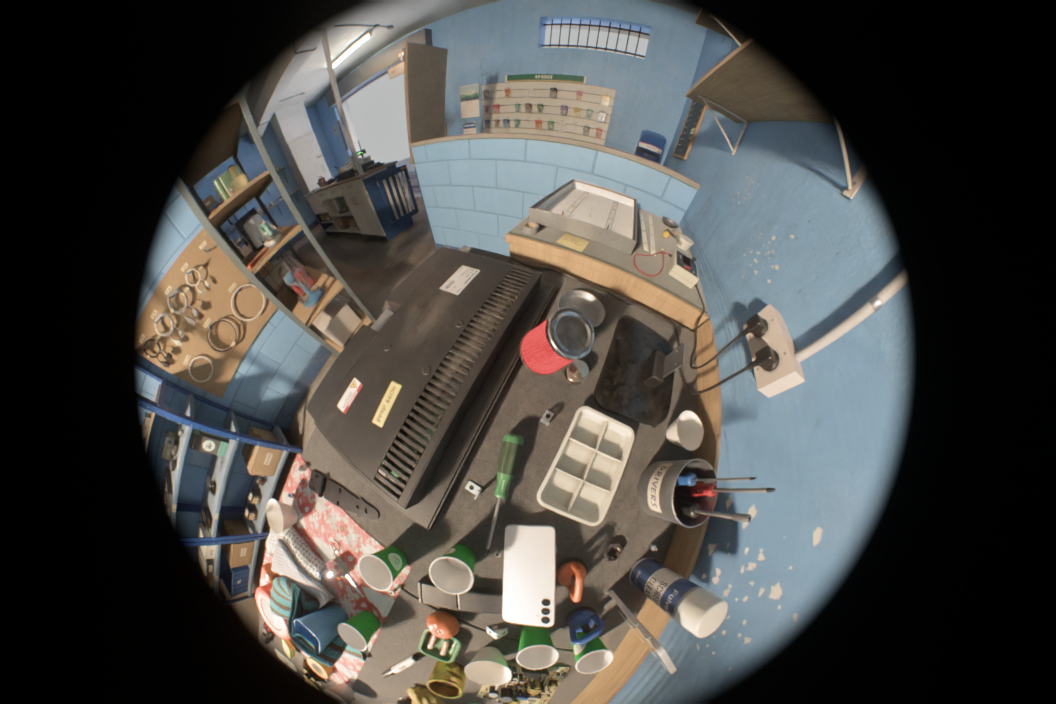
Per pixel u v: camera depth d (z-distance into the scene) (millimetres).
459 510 249
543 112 1251
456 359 301
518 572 188
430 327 326
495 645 122
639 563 198
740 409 242
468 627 140
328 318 960
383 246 1924
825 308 90
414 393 270
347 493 229
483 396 321
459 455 274
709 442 271
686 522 182
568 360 268
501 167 897
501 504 259
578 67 695
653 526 236
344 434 227
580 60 618
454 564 200
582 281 498
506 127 1482
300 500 195
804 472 79
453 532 231
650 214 719
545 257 526
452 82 1003
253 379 577
